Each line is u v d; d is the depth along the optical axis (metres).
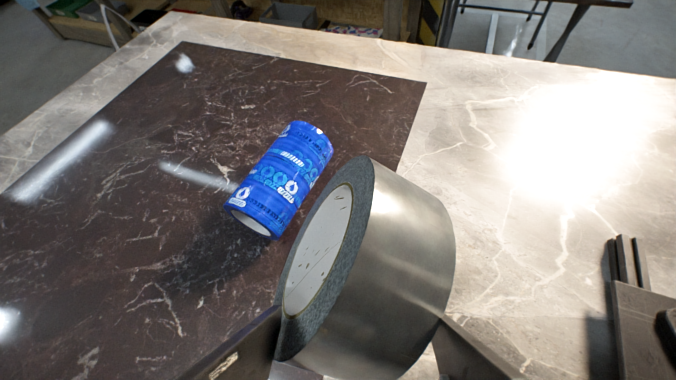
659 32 1.726
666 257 0.283
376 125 0.411
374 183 0.119
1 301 0.309
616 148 0.360
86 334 0.283
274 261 0.310
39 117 0.488
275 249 0.318
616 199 0.322
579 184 0.336
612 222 0.307
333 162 0.380
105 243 0.339
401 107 0.428
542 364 0.243
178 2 2.120
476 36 1.853
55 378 0.264
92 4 2.105
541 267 0.287
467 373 0.085
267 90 0.476
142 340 0.276
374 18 1.712
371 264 0.103
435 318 0.111
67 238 0.347
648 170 0.339
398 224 0.113
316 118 0.429
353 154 0.385
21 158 0.435
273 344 0.120
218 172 0.386
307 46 0.545
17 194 0.392
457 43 1.827
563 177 0.343
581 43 1.726
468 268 0.292
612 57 1.632
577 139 0.372
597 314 0.261
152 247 0.331
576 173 0.344
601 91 0.417
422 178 0.358
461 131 0.396
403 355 0.111
